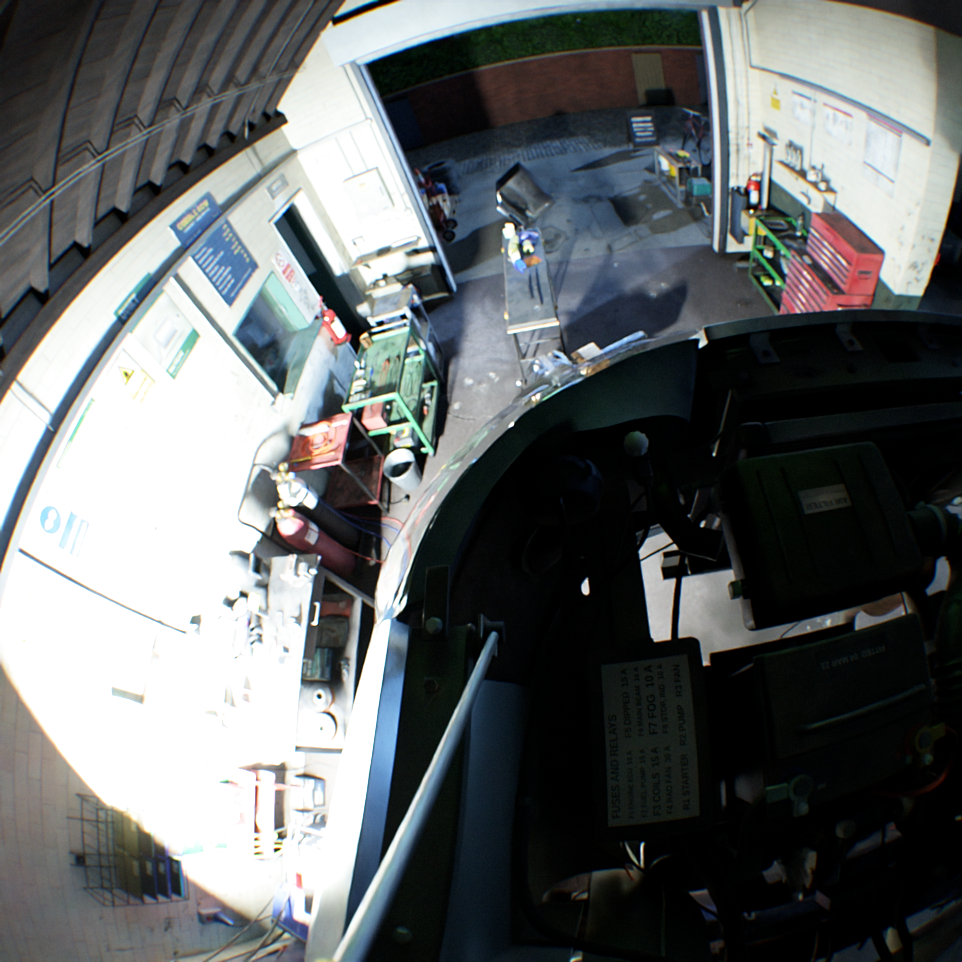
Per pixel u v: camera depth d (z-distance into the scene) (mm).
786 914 399
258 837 1894
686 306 3942
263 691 2062
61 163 772
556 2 1859
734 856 280
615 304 4196
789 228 3039
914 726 246
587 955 218
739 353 595
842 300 2347
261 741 1909
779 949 390
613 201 5498
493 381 4039
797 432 503
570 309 4319
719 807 501
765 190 3123
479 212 6265
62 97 456
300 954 1247
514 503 782
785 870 471
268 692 2052
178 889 1121
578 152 7090
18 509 1093
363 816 213
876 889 228
